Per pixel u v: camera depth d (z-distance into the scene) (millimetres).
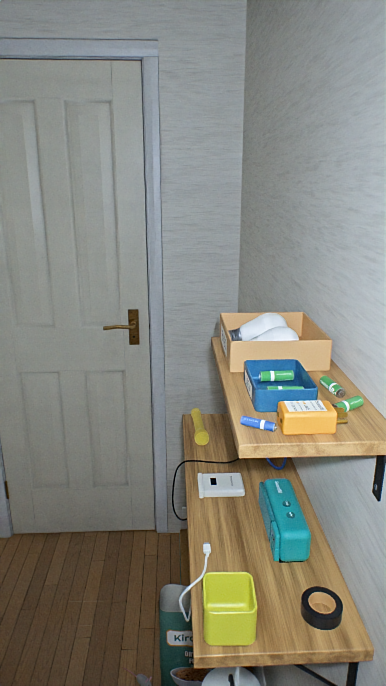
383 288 605
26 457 2155
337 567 782
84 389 2070
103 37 1657
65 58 1683
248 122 1641
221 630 637
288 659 644
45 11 1626
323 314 849
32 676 1628
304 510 918
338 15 753
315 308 896
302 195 975
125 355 2029
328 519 836
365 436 559
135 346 2019
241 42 1680
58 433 2135
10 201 1826
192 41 1672
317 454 550
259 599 722
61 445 2156
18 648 1726
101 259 1907
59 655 1700
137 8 1635
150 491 2238
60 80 1705
